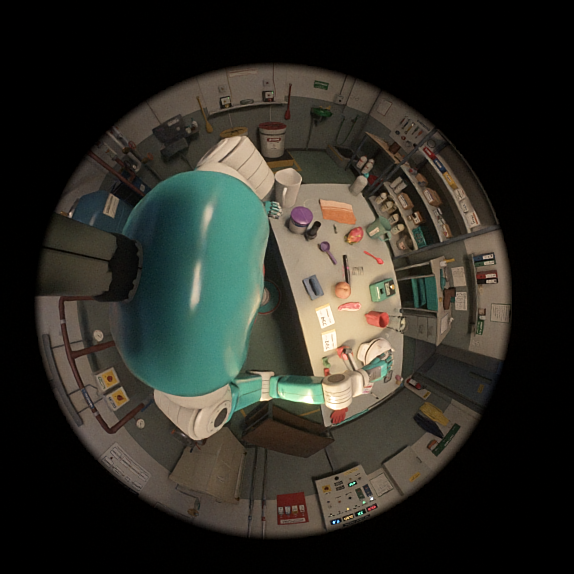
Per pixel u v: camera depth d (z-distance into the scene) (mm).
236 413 1495
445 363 1064
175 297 50
